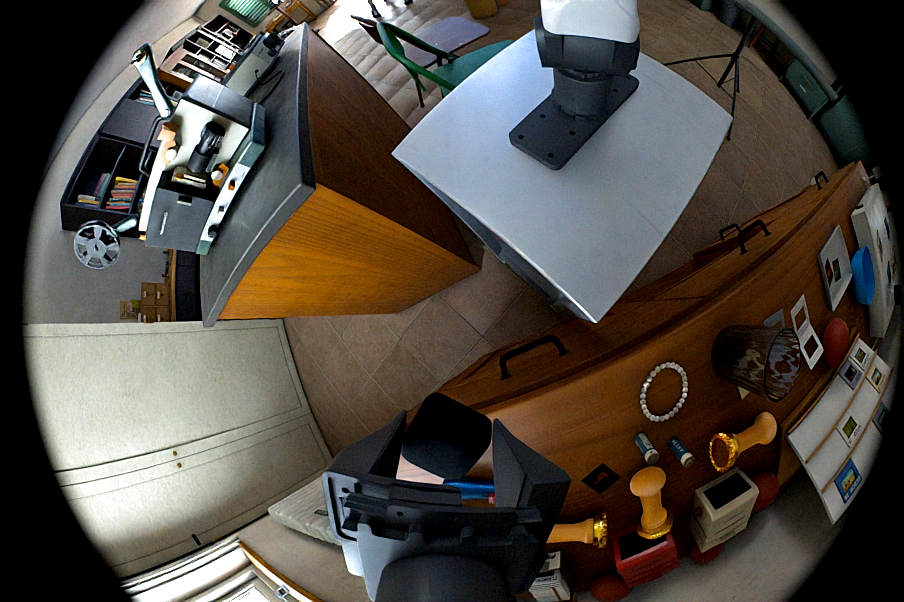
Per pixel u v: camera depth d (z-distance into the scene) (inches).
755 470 5.33
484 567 2.45
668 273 30.42
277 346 57.81
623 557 6.33
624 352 9.51
